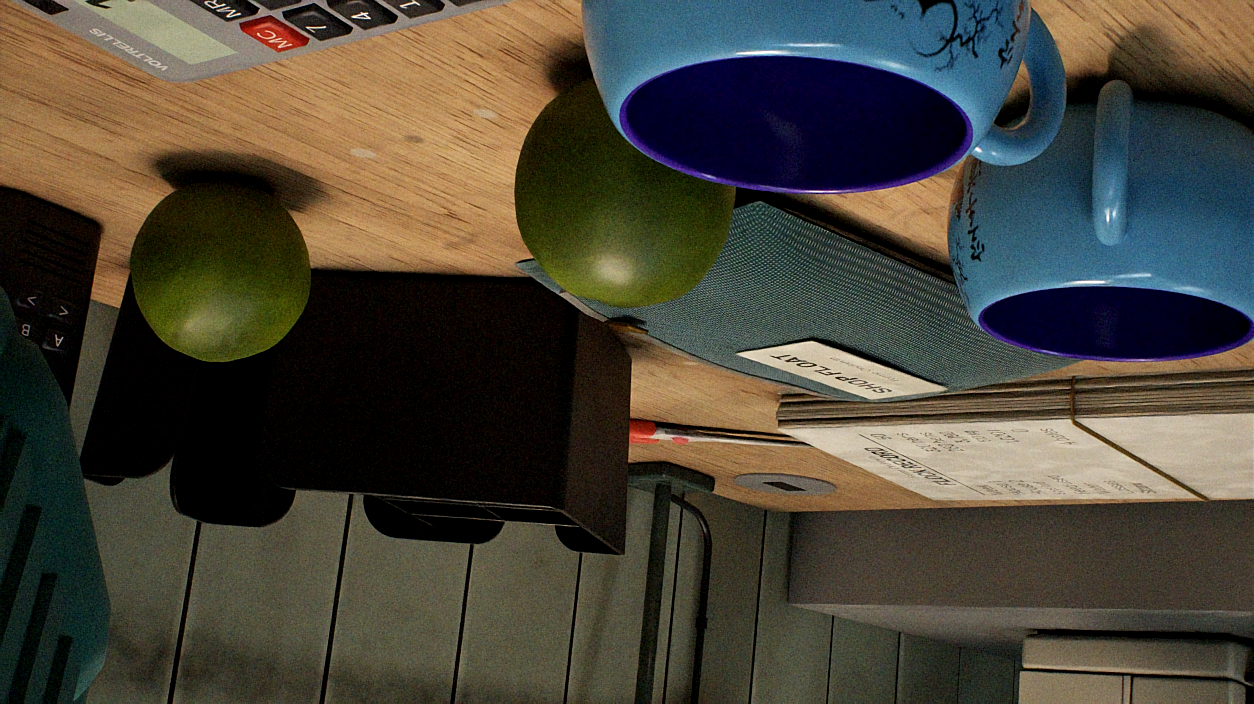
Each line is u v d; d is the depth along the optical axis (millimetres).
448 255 764
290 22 489
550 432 757
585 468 790
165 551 947
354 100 593
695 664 1284
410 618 1081
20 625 96
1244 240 500
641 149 431
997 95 396
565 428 759
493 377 771
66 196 737
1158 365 821
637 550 1254
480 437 763
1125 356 579
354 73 569
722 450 1142
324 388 786
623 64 392
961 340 713
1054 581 1231
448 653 1103
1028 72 451
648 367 933
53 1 490
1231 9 462
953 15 373
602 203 511
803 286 658
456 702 1107
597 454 815
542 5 504
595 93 520
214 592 970
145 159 678
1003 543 1266
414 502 862
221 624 972
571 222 516
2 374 100
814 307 673
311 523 1027
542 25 517
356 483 767
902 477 1049
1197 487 985
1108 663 1313
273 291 661
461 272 789
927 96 447
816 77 466
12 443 100
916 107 448
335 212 720
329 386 785
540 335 773
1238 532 1151
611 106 409
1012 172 517
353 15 483
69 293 753
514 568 1155
